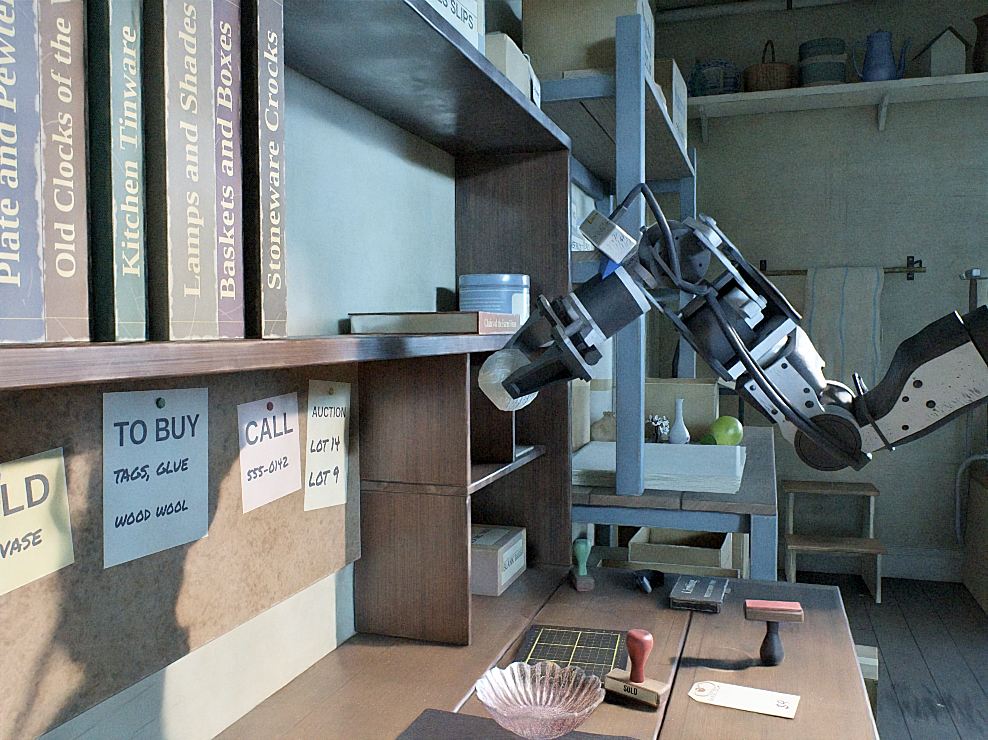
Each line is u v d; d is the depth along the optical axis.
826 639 1.044
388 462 1.053
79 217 0.423
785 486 3.730
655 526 1.474
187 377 0.747
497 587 1.222
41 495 0.595
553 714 0.847
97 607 0.647
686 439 2.052
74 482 0.624
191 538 0.753
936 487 3.734
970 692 2.584
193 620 0.757
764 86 3.649
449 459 1.027
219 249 0.532
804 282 3.874
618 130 1.439
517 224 1.380
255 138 0.556
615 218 0.757
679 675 0.940
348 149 1.058
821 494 3.892
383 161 1.155
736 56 3.924
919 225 3.709
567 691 0.901
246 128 0.558
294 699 0.883
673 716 0.840
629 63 1.428
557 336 0.722
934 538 3.746
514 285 1.256
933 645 2.975
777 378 0.737
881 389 0.757
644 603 1.190
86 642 0.636
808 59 3.610
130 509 0.680
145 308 0.455
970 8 3.604
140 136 0.450
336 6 0.748
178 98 0.464
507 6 1.693
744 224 3.948
